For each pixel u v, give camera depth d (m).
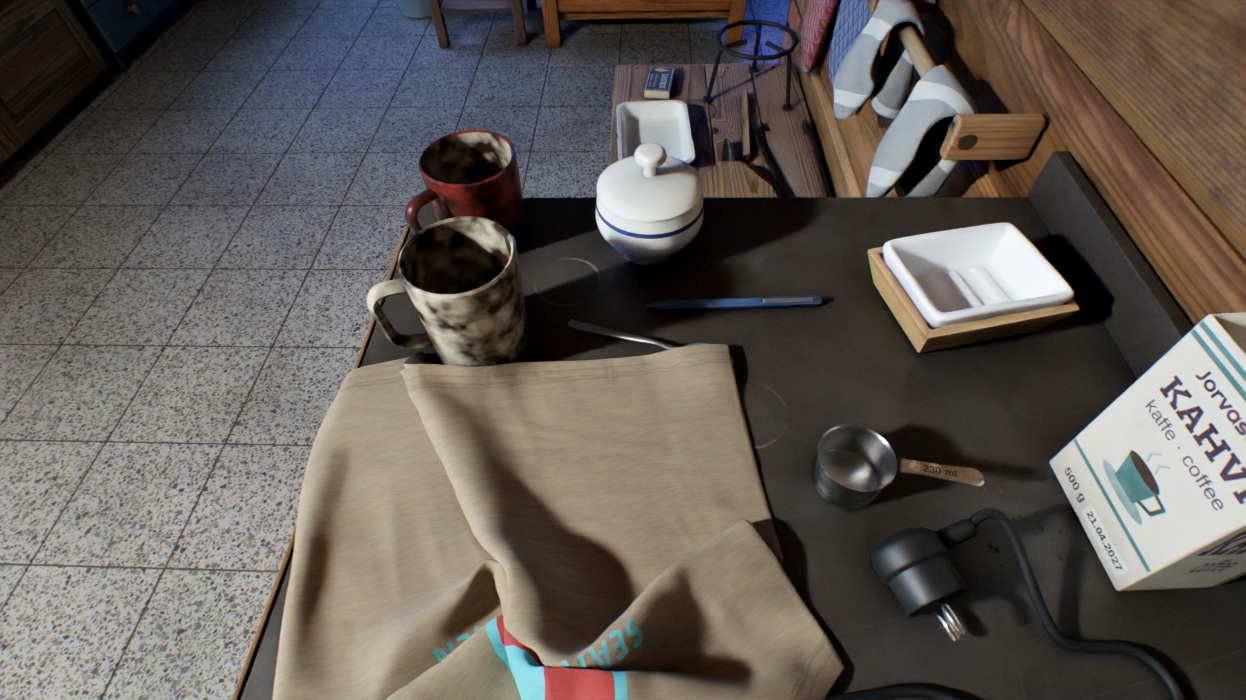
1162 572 0.347
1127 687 0.342
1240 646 0.353
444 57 2.711
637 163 0.502
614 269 0.558
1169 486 0.333
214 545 1.362
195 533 1.381
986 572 0.383
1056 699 0.339
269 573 1.320
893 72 0.811
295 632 0.364
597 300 0.535
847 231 0.580
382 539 0.405
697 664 0.353
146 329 1.767
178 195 2.153
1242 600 0.368
